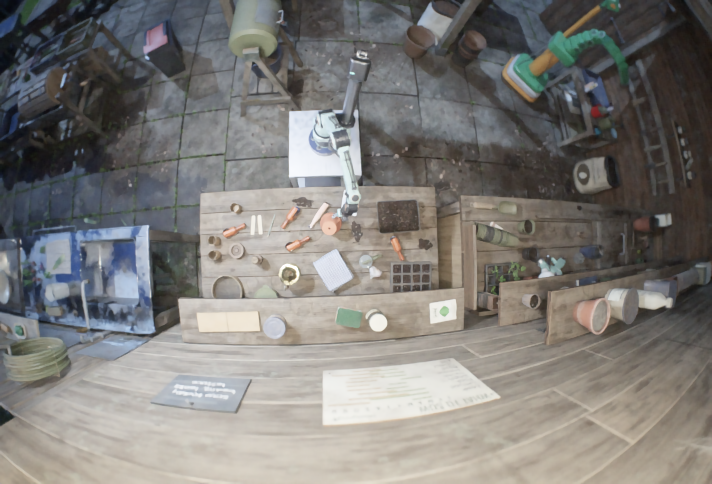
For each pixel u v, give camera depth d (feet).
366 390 2.288
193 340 3.462
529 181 8.370
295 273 4.637
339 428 1.753
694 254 4.206
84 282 3.606
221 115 7.353
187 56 7.199
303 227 4.998
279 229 4.955
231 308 3.527
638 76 5.208
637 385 1.395
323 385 2.407
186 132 7.239
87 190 6.825
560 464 0.999
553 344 2.774
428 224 5.233
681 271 3.234
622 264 5.453
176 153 7.208
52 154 6.566
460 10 5.847
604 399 1.427
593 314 2.436
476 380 2.250
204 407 1.866
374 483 1.193
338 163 4.919
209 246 4.820
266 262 4.929
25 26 4.539
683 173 4.157
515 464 1.129
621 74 4.828
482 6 7.689
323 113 3.822
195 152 7.275
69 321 4.164
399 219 5.039
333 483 1.193
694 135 3.639
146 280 4.423
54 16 5.027
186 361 2.830
